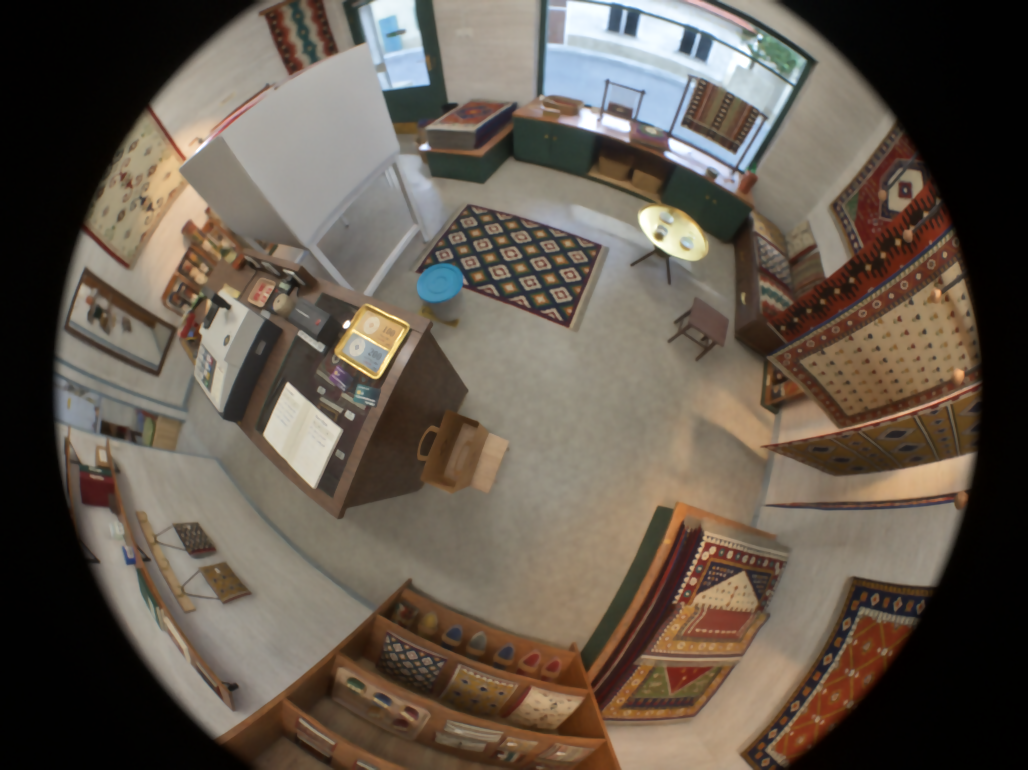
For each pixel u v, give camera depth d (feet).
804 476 3.661
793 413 4.649
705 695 2.257
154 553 1.103
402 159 7.716
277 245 6.774
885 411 1.702
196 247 3.748
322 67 1.389
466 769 1.158
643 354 5.705
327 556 4.586
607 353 5.707
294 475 2.252
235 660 1.042
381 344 2.580
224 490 4.161
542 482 5.080
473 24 3.389
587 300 6.022
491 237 6.484
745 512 4.766
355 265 6.386
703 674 2.452
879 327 1.281
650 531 4.634
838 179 2.710
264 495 4.853
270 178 2.005
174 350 4.482
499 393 5.503
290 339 2.634
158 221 2.205
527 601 4.471
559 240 6.457
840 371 2.185
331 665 1.711
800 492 3.603
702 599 2.953
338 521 4.811
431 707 1.684
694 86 3.365
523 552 4.741
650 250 6.454
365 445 2.347
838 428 2.836
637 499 4.964
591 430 5.316
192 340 2.590
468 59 4.758
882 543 1.137
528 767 1.265
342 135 2.583
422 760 1.130
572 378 5.574
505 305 5.985
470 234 6.522
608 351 5.718
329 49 3.266
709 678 2.397
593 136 5.533
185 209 2.995
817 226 4.141
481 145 6.026
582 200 6.906
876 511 1.536
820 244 4.101
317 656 2.182
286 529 4.678
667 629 2.799
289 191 2.410
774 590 2.822
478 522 4.890
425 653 2.686
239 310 2.079
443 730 1.556
